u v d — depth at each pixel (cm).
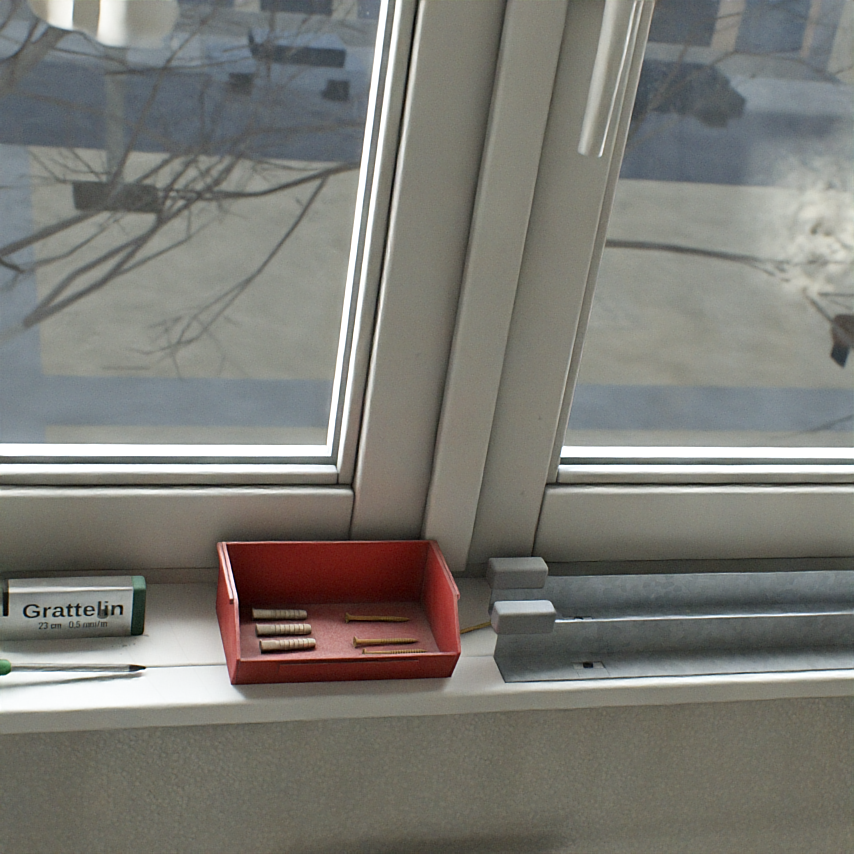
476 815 123.4
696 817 129.6
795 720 126.8
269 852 120.0
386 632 115.3
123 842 116.0
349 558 115.9
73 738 110.1
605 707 121.0
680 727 124.0
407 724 117.0
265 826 118.6
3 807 111.7
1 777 110.3
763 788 129.8
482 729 119.0
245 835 118.6
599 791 125.4
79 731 109.9
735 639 119.9
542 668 114.4
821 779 131.0
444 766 120.0
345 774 117.9
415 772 119.6
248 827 118.2
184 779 114.4
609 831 128.0
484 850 125.6
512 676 113.0
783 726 126.8
